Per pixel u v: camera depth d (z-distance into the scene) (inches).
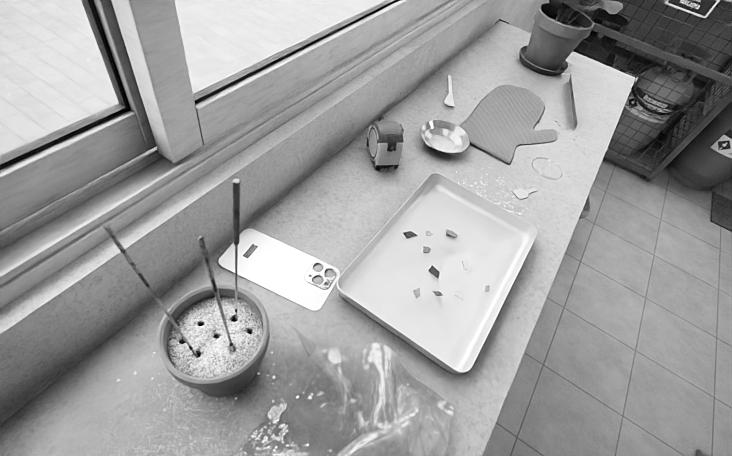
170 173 18.42
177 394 17.09
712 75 72.19
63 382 16.72
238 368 14.63
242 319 16.37
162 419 16.43
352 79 28.20
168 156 18.54
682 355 62.52
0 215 14.81
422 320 21.08
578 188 30.16
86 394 16.57
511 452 49.71
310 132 25.22
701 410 57.19
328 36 24.19
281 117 23.22
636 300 68.03
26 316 14.73
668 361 61.45
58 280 15.75
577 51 88.04
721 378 61.01
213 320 16.17
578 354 59.80
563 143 33.64
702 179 88.34
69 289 15.74
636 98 81.33
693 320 67.22
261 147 22.36
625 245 76.05
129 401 16.65
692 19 84.79
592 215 79.98
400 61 31.24
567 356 59.30
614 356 60.53
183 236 20.01
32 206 15.65
